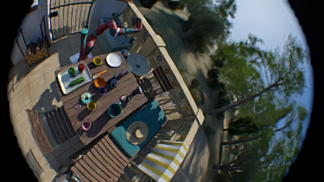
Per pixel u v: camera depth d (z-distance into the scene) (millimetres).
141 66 1495
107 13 1290
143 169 852
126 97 1003
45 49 568
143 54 1589
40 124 263
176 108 1745
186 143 1079
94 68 828
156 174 712
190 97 1514
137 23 1038
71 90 589
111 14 1384
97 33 850
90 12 1065
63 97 522
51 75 783
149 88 1622
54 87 807
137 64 1449
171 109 1846
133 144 1179
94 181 435
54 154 436
